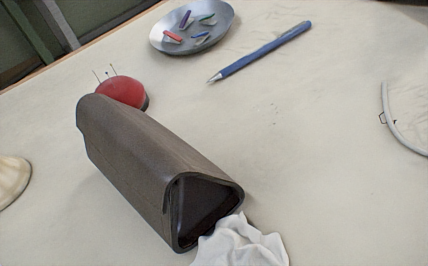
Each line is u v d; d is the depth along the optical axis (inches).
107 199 15.90
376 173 13.37
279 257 12.00
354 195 13.04
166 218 12.24
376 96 15.70
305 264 11.93
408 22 18.17
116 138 13.40
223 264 12.09
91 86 21.92
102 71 22.69
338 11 20.27
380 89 15.89
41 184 17.57
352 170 13.70
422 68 16.04
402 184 12.86
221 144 16.23
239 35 21.36
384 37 17.94
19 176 17.68
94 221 15.31
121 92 18.31
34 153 19.21
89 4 94.82
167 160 11.97
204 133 16.95
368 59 17.26
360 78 16.61
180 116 18.16
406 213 12.19
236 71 19.30
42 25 91.78
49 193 17.05
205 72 19.95
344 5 20.47
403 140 13.79
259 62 19.27
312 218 12.87
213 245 12.64
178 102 18.90
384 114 14.98
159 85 20.27
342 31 19.08
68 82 22.84
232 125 16.81
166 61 21.61
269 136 15.80
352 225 12.36
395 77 16.11
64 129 19.89
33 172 18.27
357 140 14.50
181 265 13.02
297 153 14.84
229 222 12.81
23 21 70.15
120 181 14.48
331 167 14.01
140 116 15.84
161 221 12.63
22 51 92.13
